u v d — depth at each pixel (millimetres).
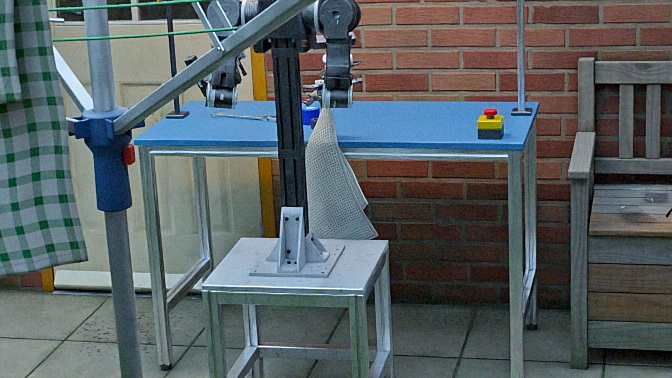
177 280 4939
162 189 4872
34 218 1608
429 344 4422
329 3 3555
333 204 4004
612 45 4367
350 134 4026
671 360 4205
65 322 4768
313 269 3732
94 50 2190
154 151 4115
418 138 3940
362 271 3726
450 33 4472
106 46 2194
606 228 4035
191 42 4681
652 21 4317
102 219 4957
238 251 3941
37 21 1539
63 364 4411
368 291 3684
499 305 4708
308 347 4087
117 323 2329
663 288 4051
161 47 4710
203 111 4417
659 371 4132
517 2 4069
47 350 4531
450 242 4681
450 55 4493
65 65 2373
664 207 4202
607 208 4221
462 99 4527
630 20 4332
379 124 4127
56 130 1583
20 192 1595
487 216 4625
